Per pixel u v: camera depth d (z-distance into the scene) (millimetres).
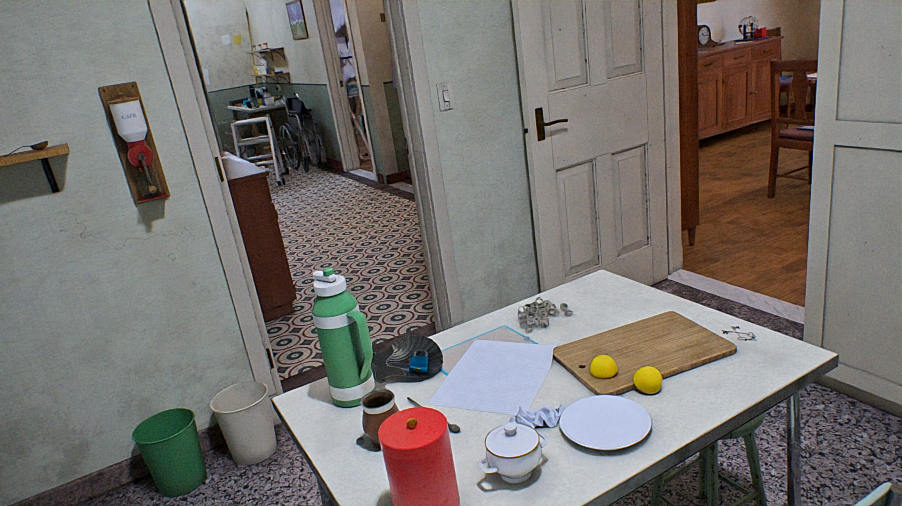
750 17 6646
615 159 3181
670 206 3503
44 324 2247
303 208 6275
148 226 2341
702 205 4689
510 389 1365
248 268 2721
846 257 2205
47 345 2266
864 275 2169
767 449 2192
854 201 2126
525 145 3095
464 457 1176
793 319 2982
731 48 5905
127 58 2186
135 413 2471
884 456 2085
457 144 2906
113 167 2241
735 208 4529
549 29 2802
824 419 2296
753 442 1727
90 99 2160
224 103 9640
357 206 6056
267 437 2521
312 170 8048
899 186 1992
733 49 5948
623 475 1074
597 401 1261
